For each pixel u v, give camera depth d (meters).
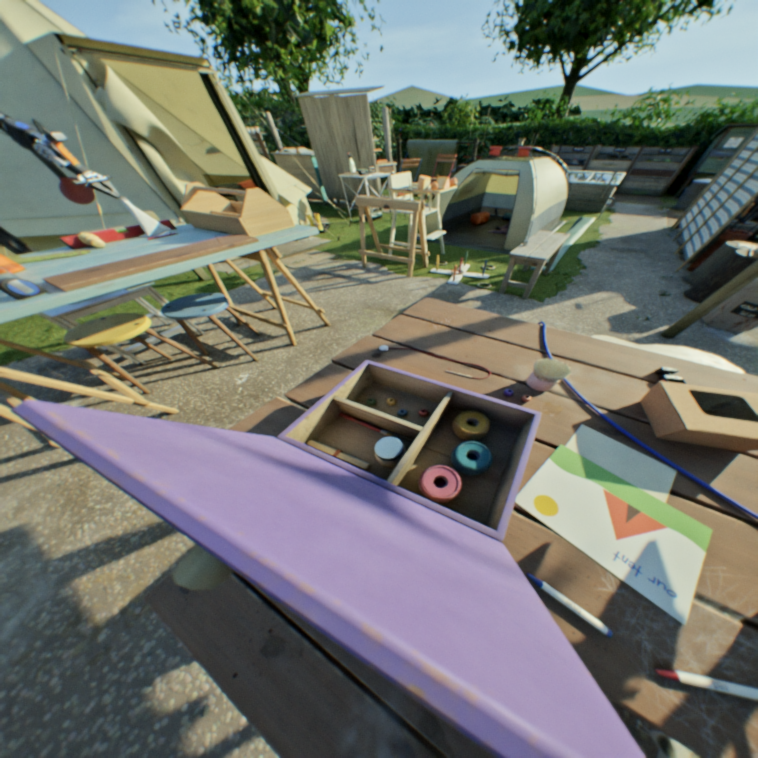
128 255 1.030
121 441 0.134
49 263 0.965
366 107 3.413
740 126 4.640
